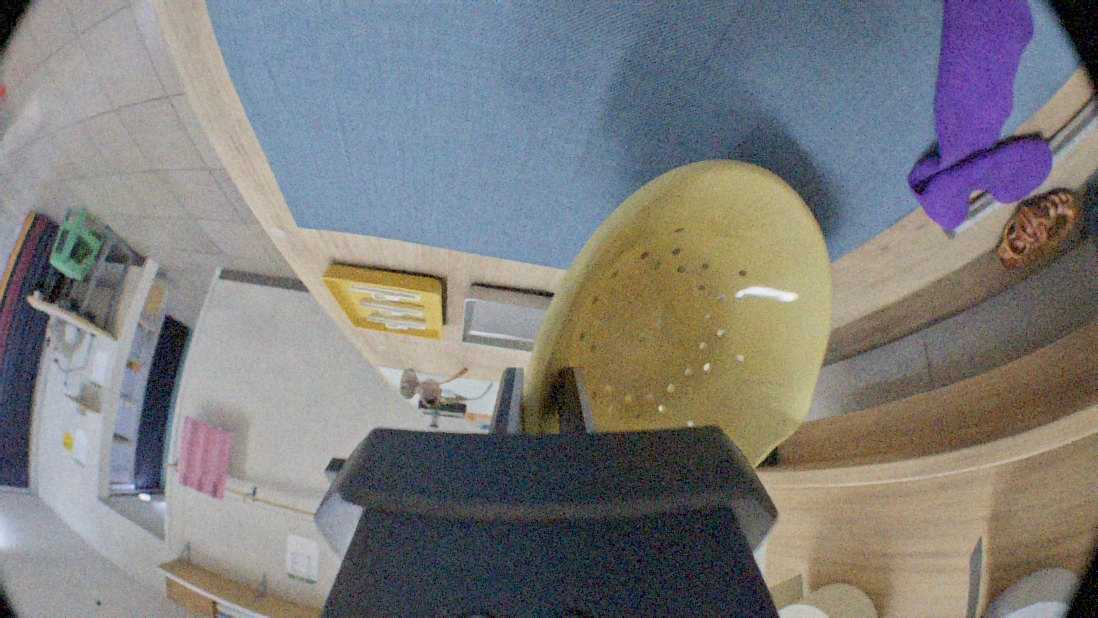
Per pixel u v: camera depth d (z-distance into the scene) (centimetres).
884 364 38.2
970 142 7.1
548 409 13.4
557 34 10.0
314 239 23.3
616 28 9.5
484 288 29.0
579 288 11.1
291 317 195.8
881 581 20.8
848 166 12.9
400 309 33.2
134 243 147.2
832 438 35.6
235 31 7.6
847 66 8.1
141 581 89.3
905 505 22.1
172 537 117.6
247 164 15.2
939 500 17.8
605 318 18.5
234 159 14.6
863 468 21.1
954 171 8.9
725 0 7.6
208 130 12.1
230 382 169.4
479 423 181.7
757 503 6.1
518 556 5.3
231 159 14.6
